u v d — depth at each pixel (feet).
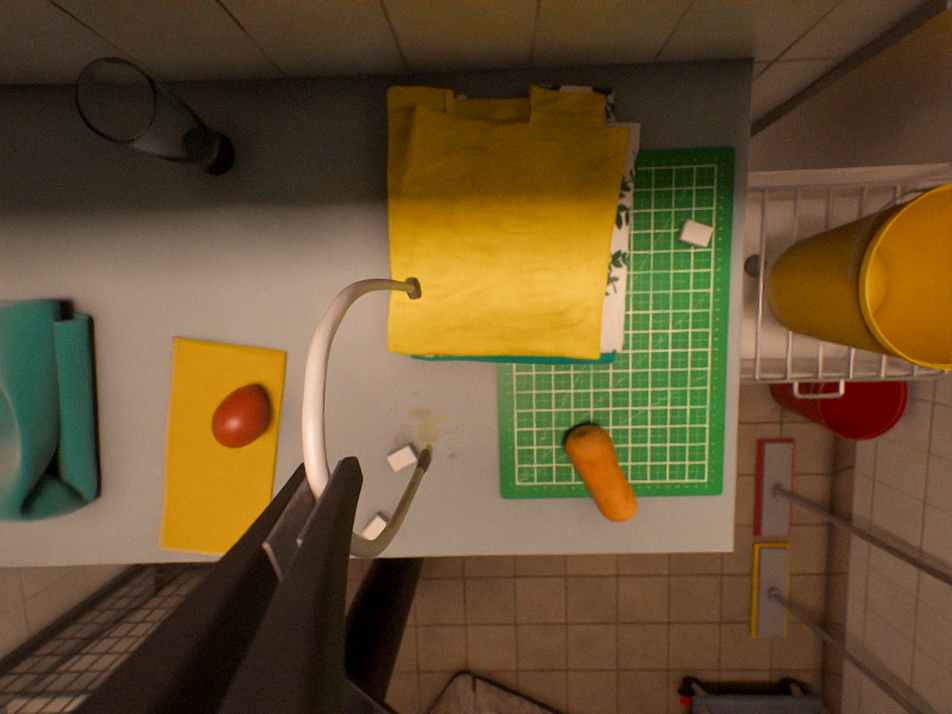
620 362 1.659
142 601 4.604
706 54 1.503
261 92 1.578
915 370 2.814
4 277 1.674
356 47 1.402
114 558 1.802
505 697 4.921
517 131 1.492
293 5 1.207
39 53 1.408
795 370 3.010
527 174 1.511
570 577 4.964
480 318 1.561
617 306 1.548
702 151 1.565
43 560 1.808
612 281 1.541
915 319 2.423
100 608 4.132
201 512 1.760
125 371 1.709
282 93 1.577
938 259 2.344
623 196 1.501
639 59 1.518
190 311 1.676
